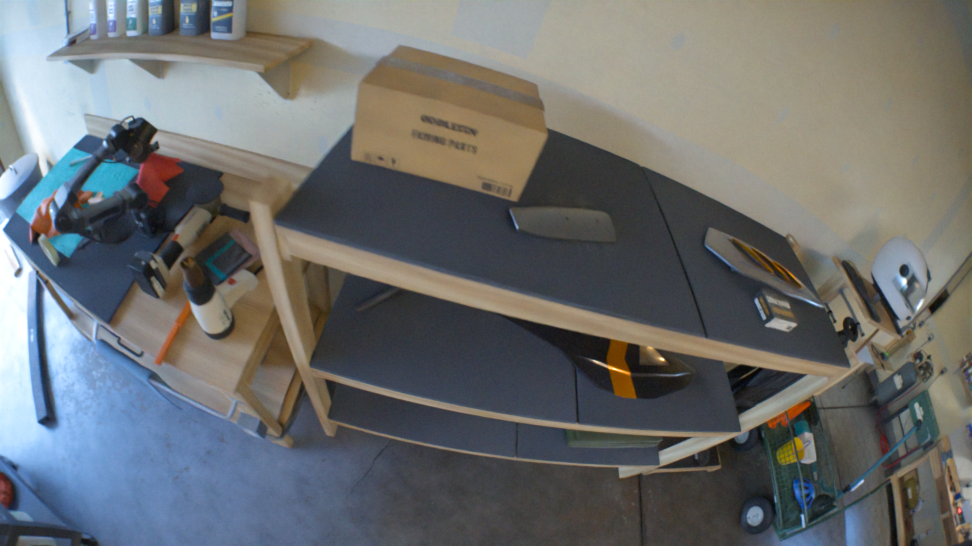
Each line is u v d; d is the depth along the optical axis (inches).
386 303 36.91
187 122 34.80
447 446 45.56
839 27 20.73
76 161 27.87
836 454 79.81
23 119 24.96
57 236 21.04
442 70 22.59
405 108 19.18
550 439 50.77
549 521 52.38
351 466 49.39
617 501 57.85
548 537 50.19
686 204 34.25
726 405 41.66
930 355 78.26
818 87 26.46
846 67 23.56
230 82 31.46
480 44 29.36
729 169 35.92
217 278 29.91
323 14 27.02
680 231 29.64
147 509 27.36
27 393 20.01
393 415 46.06
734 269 27.04
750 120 31.24
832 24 20.88
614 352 39.49
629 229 26.68
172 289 27.27
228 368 25.39
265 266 19.50
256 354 30.77
